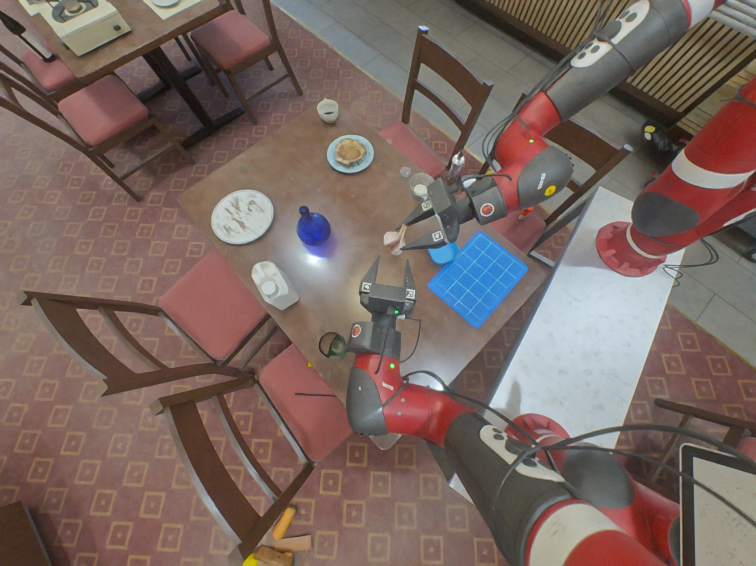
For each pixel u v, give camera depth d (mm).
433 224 986
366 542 1271
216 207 999
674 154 1932
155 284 1684
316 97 2165
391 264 938
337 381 821
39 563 1171
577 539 200
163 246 1765
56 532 1296
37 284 1692
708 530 335
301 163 1078
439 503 1315
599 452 465
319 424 1027
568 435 737
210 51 1698
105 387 709
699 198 510
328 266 939
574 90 481
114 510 1321
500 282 911
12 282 1698
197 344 1185
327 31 2414
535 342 825
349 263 941
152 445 1407
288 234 979
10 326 1611
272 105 2143
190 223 1817
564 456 500
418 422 441
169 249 1758
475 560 1246
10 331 1601
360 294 558
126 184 1764
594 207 971
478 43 2343
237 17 1790
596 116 2071
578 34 1998
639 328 835
